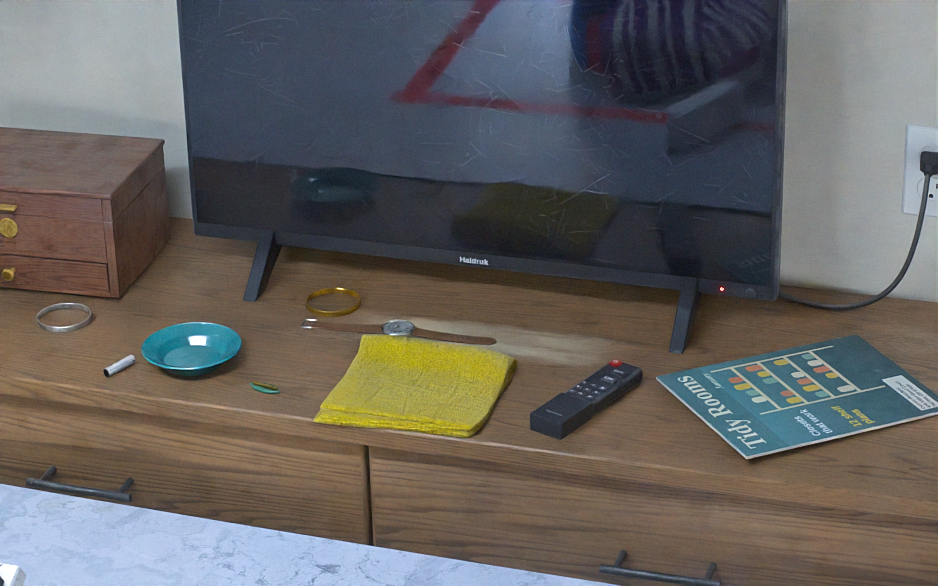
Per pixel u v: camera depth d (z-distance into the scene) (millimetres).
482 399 2653
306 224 2918
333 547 2508
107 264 2895
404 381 2691
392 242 2893
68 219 2878
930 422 2599
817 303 2852
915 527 2489
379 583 2444
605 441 2579
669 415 2628
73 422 2759
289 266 2989
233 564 2481
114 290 2905
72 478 2795
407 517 2675
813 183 2865
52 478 2805
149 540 2526
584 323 2832
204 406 2673
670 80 2696
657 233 2782
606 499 2587
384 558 2487
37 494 2615
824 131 2832
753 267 2764
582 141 2761
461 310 2869
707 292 2797
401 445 2616
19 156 2959
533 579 2445
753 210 2733
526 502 2619
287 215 2920
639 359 2747
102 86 3102
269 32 2820
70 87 3117
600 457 2550
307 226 2919
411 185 2852
